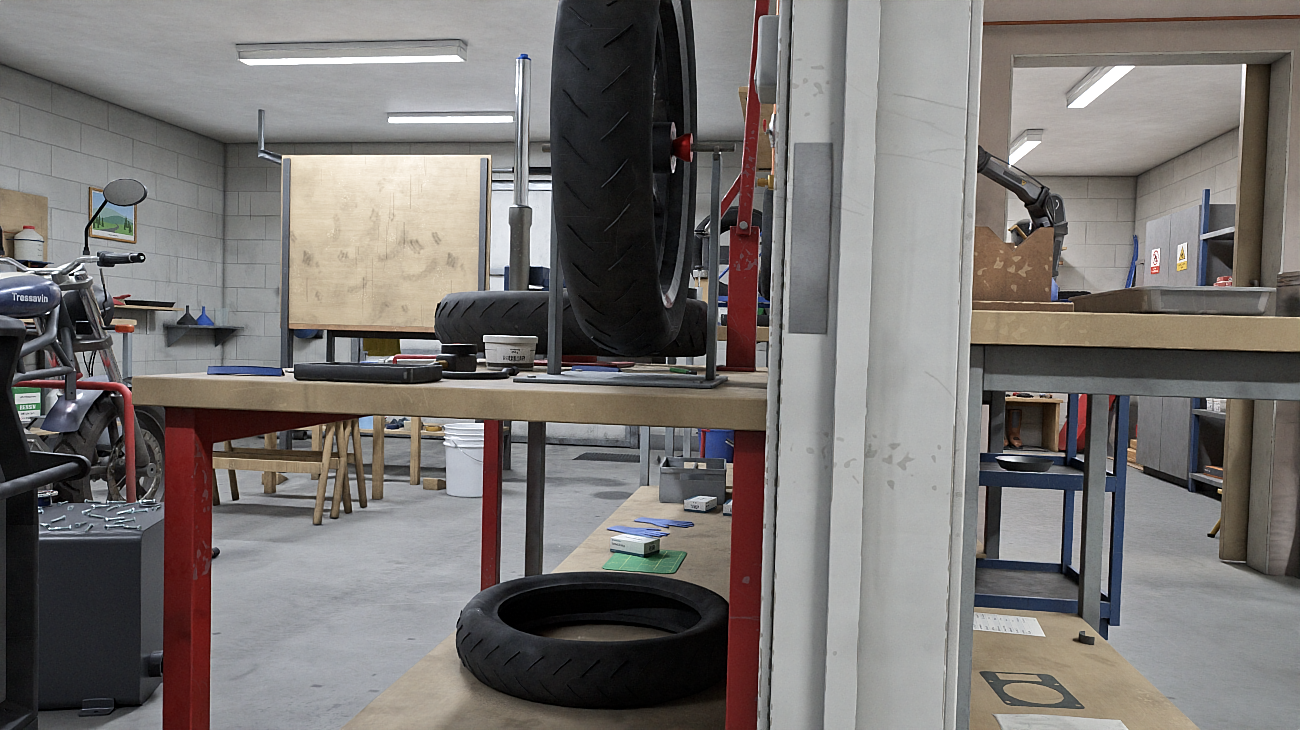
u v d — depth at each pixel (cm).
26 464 121.0
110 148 649.1
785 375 84.7
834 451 83.0
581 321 123.2
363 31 479.7
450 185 543.6
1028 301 110.7
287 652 249.6
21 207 573.4
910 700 83.9
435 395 106.8
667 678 172.5
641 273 113.6
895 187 82.7
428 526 417.7
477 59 523.1
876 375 83.5
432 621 279.9
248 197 777.2
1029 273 110.6
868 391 83.6
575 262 113.1
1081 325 95.9
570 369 176.3
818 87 83.5
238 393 110.4
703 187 721.3
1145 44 369.8
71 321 315.4
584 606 226.8
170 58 537.3
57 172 603.2
